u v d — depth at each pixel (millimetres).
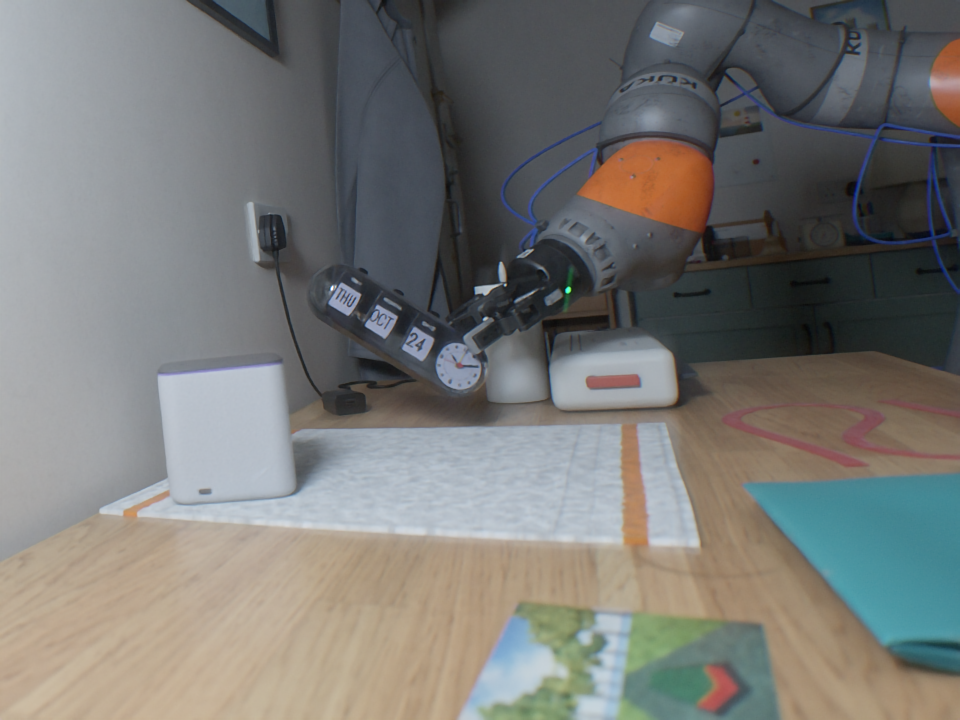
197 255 928
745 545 394
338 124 1492
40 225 665
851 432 582
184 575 470
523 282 818
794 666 270
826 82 928
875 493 386
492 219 3299
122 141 805
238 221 1053
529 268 804
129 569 493
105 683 339
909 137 2343
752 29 950
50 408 647
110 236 762
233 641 368
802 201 2703
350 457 733
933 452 496
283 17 1355
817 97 944
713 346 2555
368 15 1474
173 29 948
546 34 3166
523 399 931
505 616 356
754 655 281
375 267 1377
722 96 2834
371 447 767
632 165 815
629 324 3025
